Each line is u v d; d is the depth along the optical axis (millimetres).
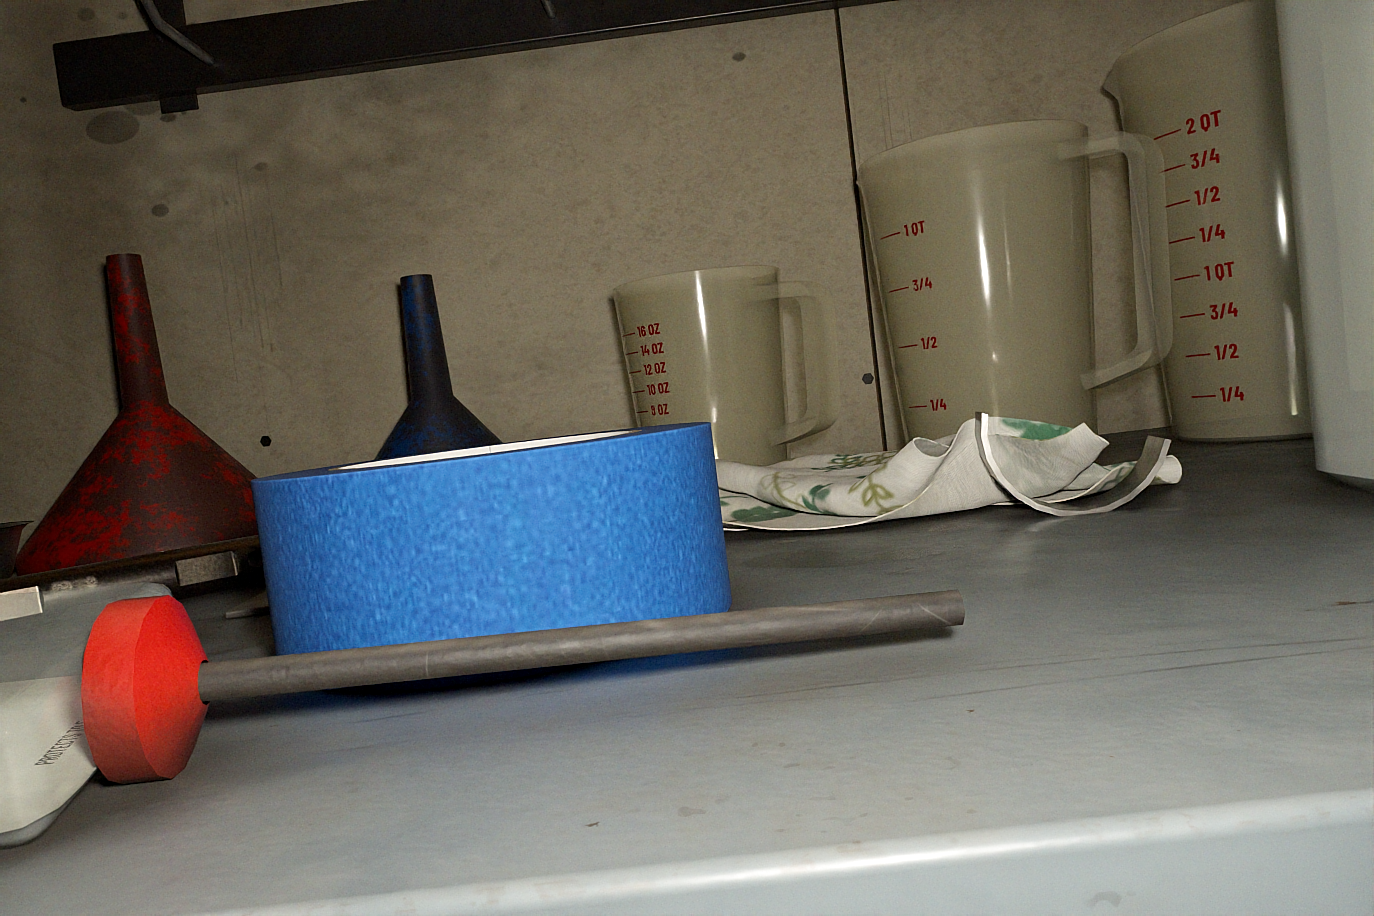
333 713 219
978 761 149
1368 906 124
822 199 694
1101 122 686
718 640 195
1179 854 124
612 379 706
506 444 322
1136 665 184
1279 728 147
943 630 226
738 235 697
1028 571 277
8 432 719
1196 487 394
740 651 229
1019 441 376
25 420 719
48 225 710
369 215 703
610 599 236
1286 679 167
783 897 126
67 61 682
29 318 714
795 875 126
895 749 158
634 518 240
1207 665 179
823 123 691
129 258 599
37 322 714
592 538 234
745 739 170
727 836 134
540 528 229
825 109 690
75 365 715
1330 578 229
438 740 191
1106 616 220
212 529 563
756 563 343
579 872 129
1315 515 307
